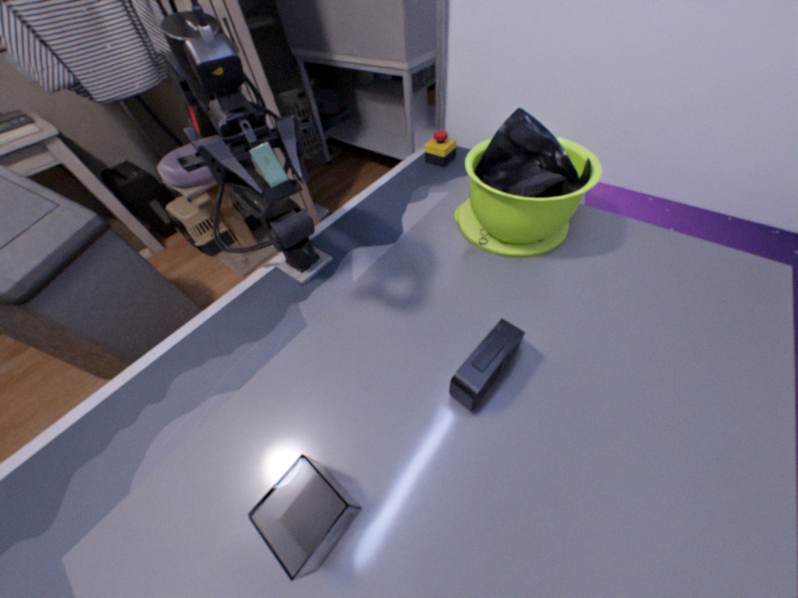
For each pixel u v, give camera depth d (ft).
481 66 2.442
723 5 1.542
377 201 2.562
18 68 3.463
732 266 1.806
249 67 3.832
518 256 1.996
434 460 1.288
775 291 1.671
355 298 1.894
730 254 1.866
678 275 1.797
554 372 1.487
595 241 2.035
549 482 1.203
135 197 5.598
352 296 1.907
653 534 1.077
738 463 1.187
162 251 6.098
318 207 6.510
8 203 2.743
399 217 2.396
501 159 2.081
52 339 3.244
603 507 1.138
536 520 1.131
